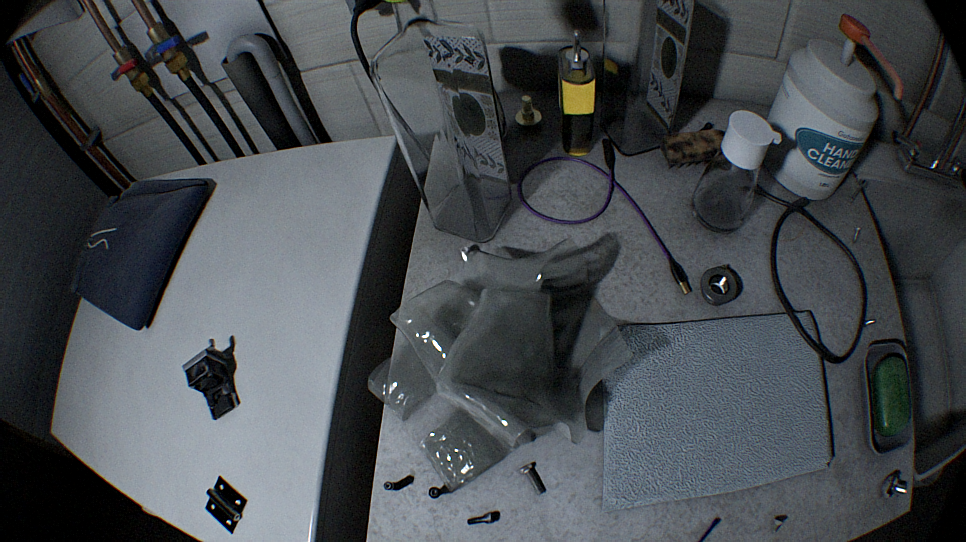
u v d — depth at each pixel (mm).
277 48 512
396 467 365
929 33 230
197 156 677
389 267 559
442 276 453
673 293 402
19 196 472
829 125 320
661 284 408
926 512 612
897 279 631
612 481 320
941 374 491
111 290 499
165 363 460
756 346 349
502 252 455
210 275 514
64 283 634
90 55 459
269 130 598
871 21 301
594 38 485
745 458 302
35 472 939
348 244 494
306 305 464
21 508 784
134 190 628
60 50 417
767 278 388
